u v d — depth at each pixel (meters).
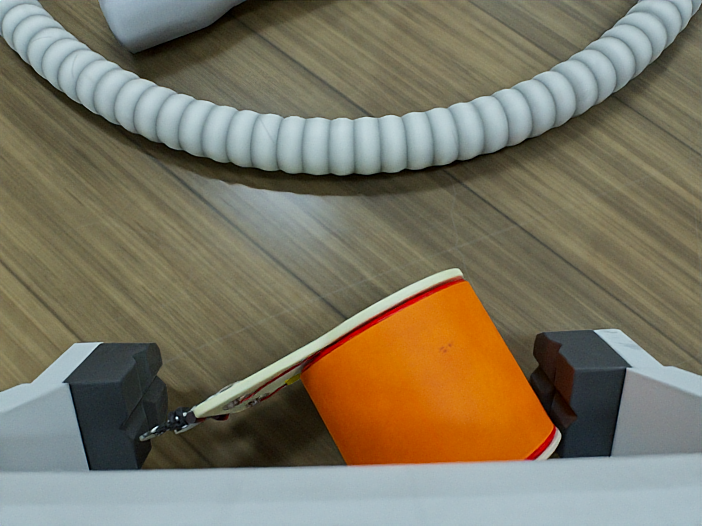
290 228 0.120
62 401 0.079
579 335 0.092
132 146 0.126
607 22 0.130
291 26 0.132
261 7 0.134
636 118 0.123
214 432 0.110
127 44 0.122
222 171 0.124
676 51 0.127
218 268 0.118
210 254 0.119
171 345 0.114
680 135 0.122
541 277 0.115
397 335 0.078
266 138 0.111
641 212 0.118
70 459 0.082
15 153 0.127
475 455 0.074
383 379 0.078
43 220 0.122
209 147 0.114
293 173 0.118
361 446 0.081
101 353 0.090
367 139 0.110
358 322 0.080
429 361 0.077
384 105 0.126
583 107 0.115
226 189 0.122
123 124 0.118
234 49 0.131
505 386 0.080
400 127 0.111
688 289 0.113
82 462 0.084
